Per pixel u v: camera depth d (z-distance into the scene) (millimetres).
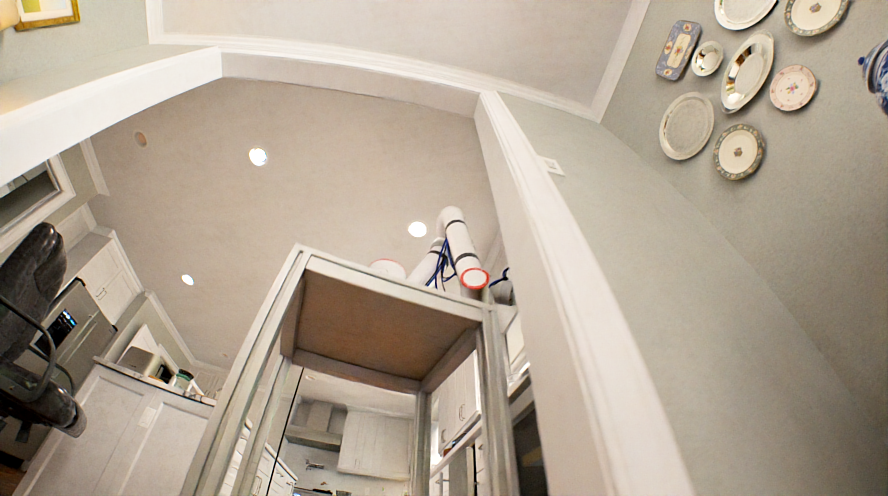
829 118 550
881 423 326
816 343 534
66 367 1877
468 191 2353
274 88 1849
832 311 510
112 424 1051
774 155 743
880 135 413
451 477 1461
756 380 411
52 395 570
